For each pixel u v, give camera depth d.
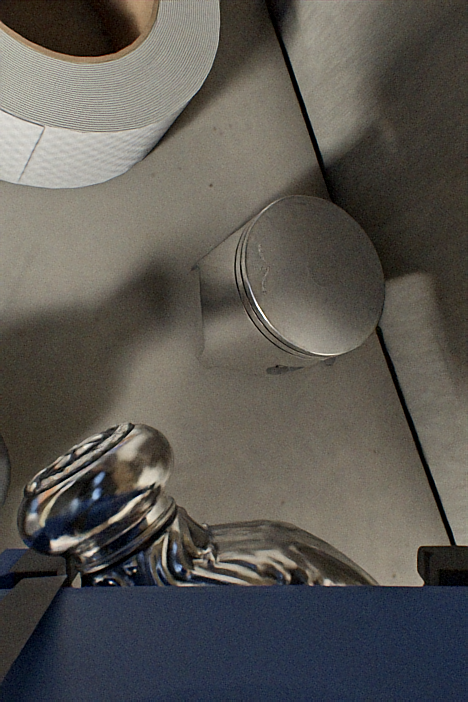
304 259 0.283
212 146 0.359
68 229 0.314
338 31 0.364
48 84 0.270
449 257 0.335
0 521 0.275
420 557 0.155
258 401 0.337
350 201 0.382
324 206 0.296
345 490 0.347
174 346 0.324
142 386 0.313
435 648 0.088
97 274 0.315
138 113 0.285
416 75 0.329
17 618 0.082
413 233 0.350
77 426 0.296
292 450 0.339
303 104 0.397
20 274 0.300
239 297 0.279
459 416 0.351
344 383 0.362
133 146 0.301
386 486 0.358
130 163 0.324
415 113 0.334
